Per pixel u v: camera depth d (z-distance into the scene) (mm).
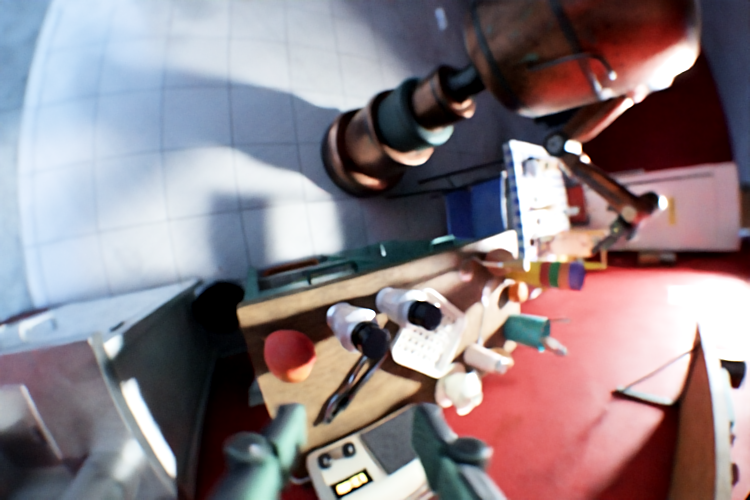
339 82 1312
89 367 200
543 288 992
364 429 383
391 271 442
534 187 1054
